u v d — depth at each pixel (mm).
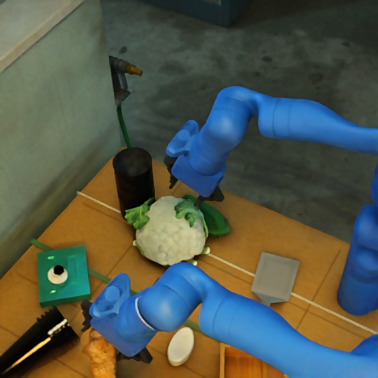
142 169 1770
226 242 1750
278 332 843
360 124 3150
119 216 1820
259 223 1787
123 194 1715
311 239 1746
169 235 1595
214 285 937
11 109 1607
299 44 3567
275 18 3729
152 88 3376
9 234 1801
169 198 1673
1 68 1501
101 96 1952
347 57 3480
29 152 1740
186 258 1622
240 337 875
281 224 1782
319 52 3516
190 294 954
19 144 1688
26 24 1570
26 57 1583
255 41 3598
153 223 1613
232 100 1151
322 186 2906
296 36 3614
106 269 1708
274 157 3030
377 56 3477
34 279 1696
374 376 752
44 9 1607
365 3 3792
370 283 1485
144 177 1668
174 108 3271
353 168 2969
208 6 3645
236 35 3640
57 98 1759
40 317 1623
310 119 1075
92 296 1656
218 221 1712
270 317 866
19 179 1746
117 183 1702
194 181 1373
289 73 3413
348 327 1574
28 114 1674
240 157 3038
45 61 1654
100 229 1793
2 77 1534
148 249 1625
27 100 1649
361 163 2987
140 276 1690
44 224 1941
